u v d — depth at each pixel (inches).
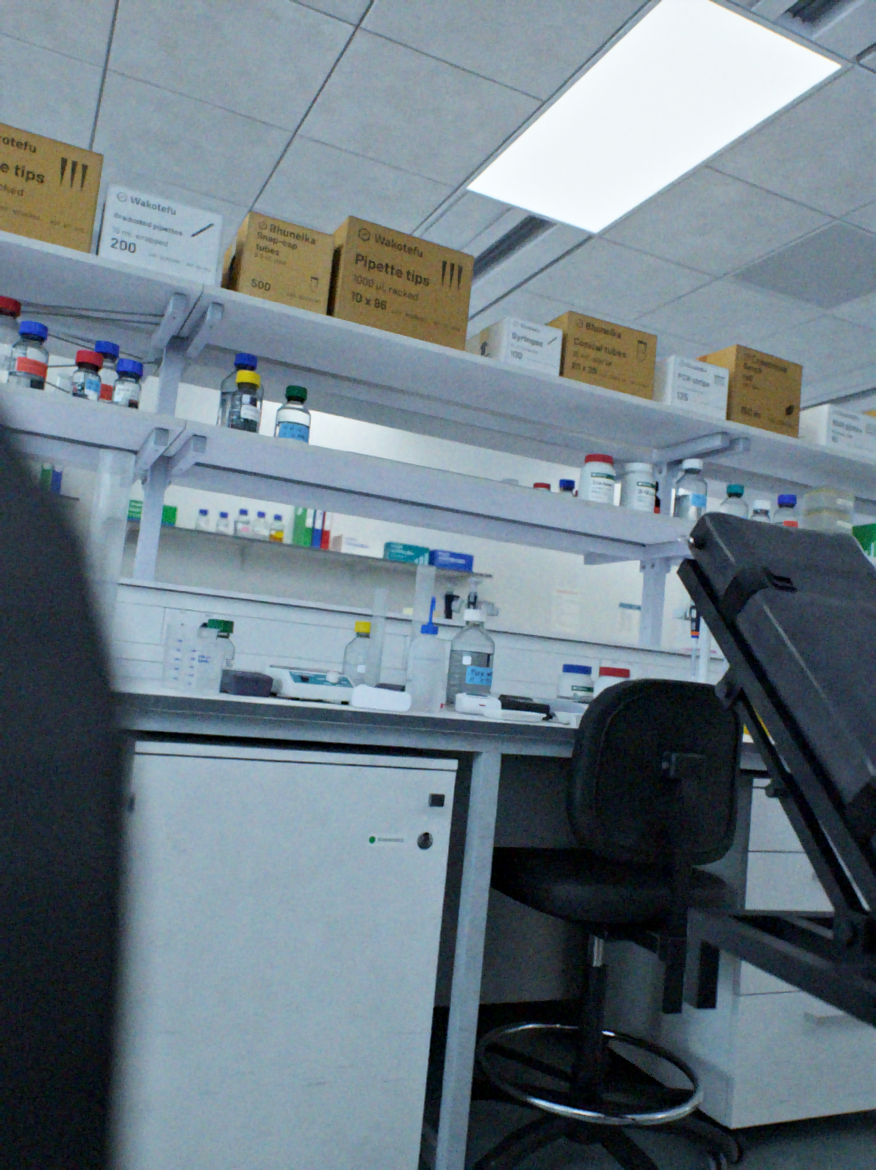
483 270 160.77
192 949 60.17
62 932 6.77
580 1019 75.42
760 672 53.75
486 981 98.40
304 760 63.79
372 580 225.69
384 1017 65.37
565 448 116.65
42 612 7.24
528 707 78.49
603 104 109.47
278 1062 62.13
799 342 173.77
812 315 161.47
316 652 93.16
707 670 93.06
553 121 113.71
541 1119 71.88
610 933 70.82
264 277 81.17
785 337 172.08
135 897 7.10
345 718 63.10
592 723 68.59
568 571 249.18
